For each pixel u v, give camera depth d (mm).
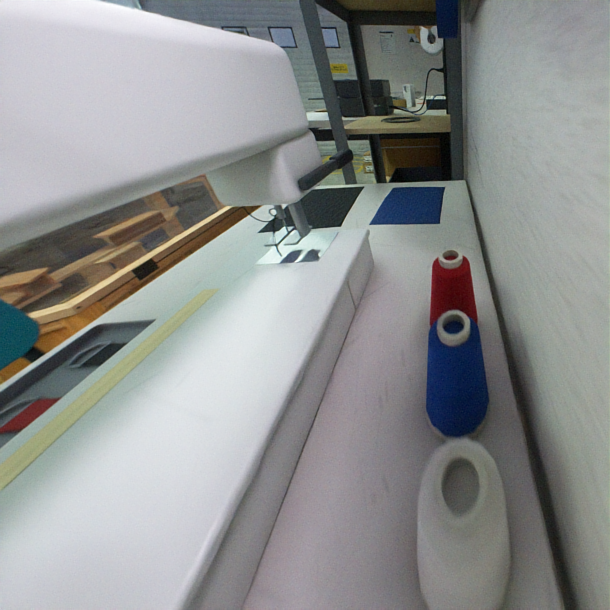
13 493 141
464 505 113
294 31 3248
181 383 192
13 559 121
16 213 94
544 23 162
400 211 604
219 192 260
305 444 216
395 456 208
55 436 163
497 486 120
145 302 358
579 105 125
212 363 205
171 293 373
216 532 129
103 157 118
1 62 92
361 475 198
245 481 147
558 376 167
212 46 177
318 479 197
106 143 119
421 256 448
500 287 355
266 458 170
